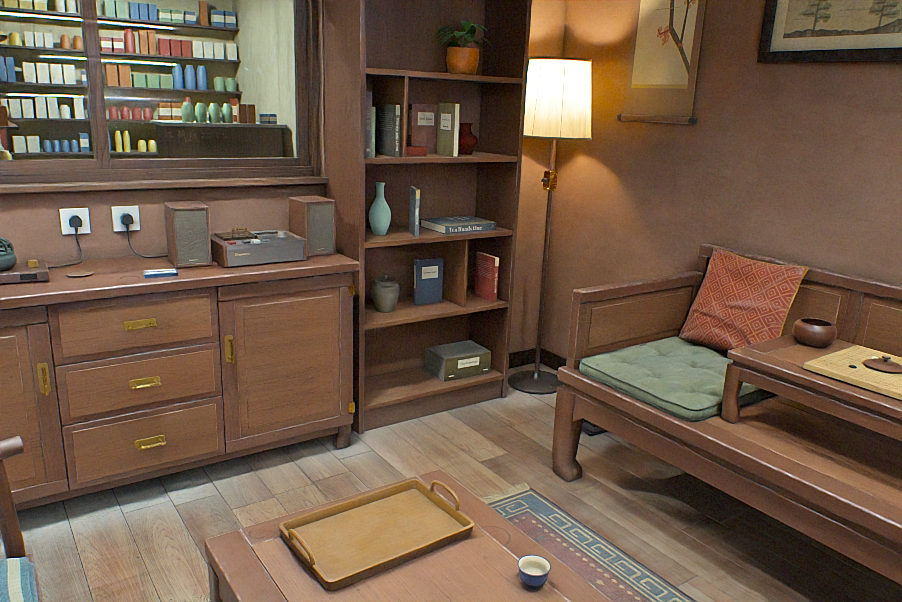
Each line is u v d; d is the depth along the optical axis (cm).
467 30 282.8
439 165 319.0
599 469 275.6
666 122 297.8
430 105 297.8
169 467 244.0
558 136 308.6
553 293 371.9
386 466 271.1
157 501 241.6
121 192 249.1
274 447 265.3
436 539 149.9
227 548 148.3
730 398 216.5
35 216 236.1
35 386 211.6
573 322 253.7
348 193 275.4
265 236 259.9
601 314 259.2
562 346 371.3
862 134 237.0
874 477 189.4
